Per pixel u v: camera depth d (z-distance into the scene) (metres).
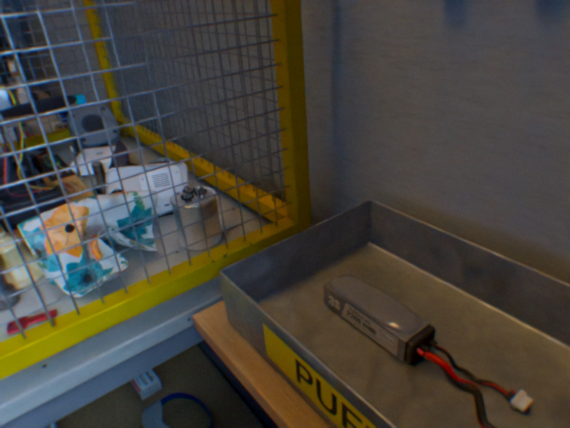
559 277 0.400
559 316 0.346
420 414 0.307
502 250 0.438
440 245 0.421
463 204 0.457
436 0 0.402
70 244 0.543
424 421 0.302
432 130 0.456
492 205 0.430
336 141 0.586
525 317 0.372
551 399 0.309
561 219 0.380
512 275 0.368
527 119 0.373
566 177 0.364
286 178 0.563
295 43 0.475
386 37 0.462
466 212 0.458
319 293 0.433
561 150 0.360
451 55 0.409
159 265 0.592
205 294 0.529
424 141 0.469
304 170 0.552
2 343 0.414
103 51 1.061
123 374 0.490
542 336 0.361
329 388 0.284
